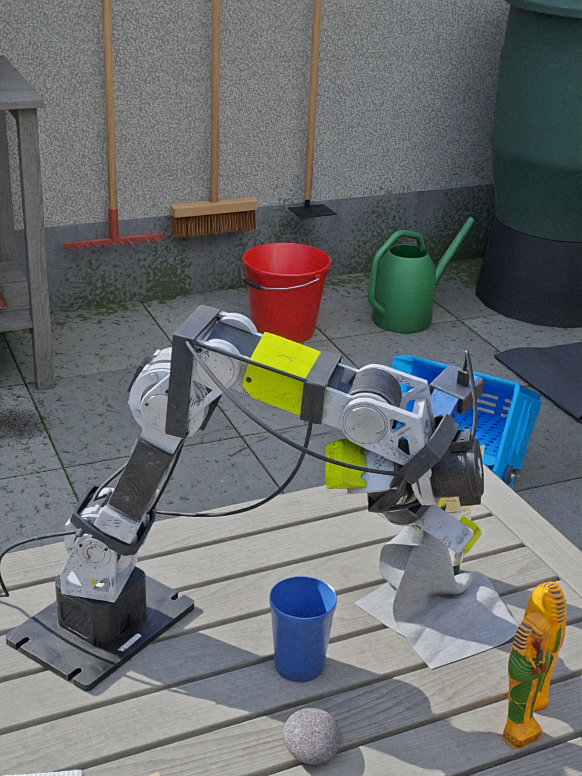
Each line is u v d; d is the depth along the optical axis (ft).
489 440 9.165
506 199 12.569
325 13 12.280
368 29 12.563
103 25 11.203
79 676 3.905
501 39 13.288
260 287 11.648
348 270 13.868
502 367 11.755
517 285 12.742
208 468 9.762
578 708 3.912
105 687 3.908
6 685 3.897
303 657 3.901
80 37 11.365
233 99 12.302
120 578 4.051
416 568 4.201
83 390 10.926
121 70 11.677
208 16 11.785
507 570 4.602
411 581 4.221
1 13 10.967
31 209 10.055
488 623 4.277
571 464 10.073
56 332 12.065
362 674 4.019
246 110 12.419
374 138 13.206
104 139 11.932
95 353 11.656
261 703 3.870
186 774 3.577
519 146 12.074
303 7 12.151
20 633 4.090
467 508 4.400
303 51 12.375
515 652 3.585
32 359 11.476
